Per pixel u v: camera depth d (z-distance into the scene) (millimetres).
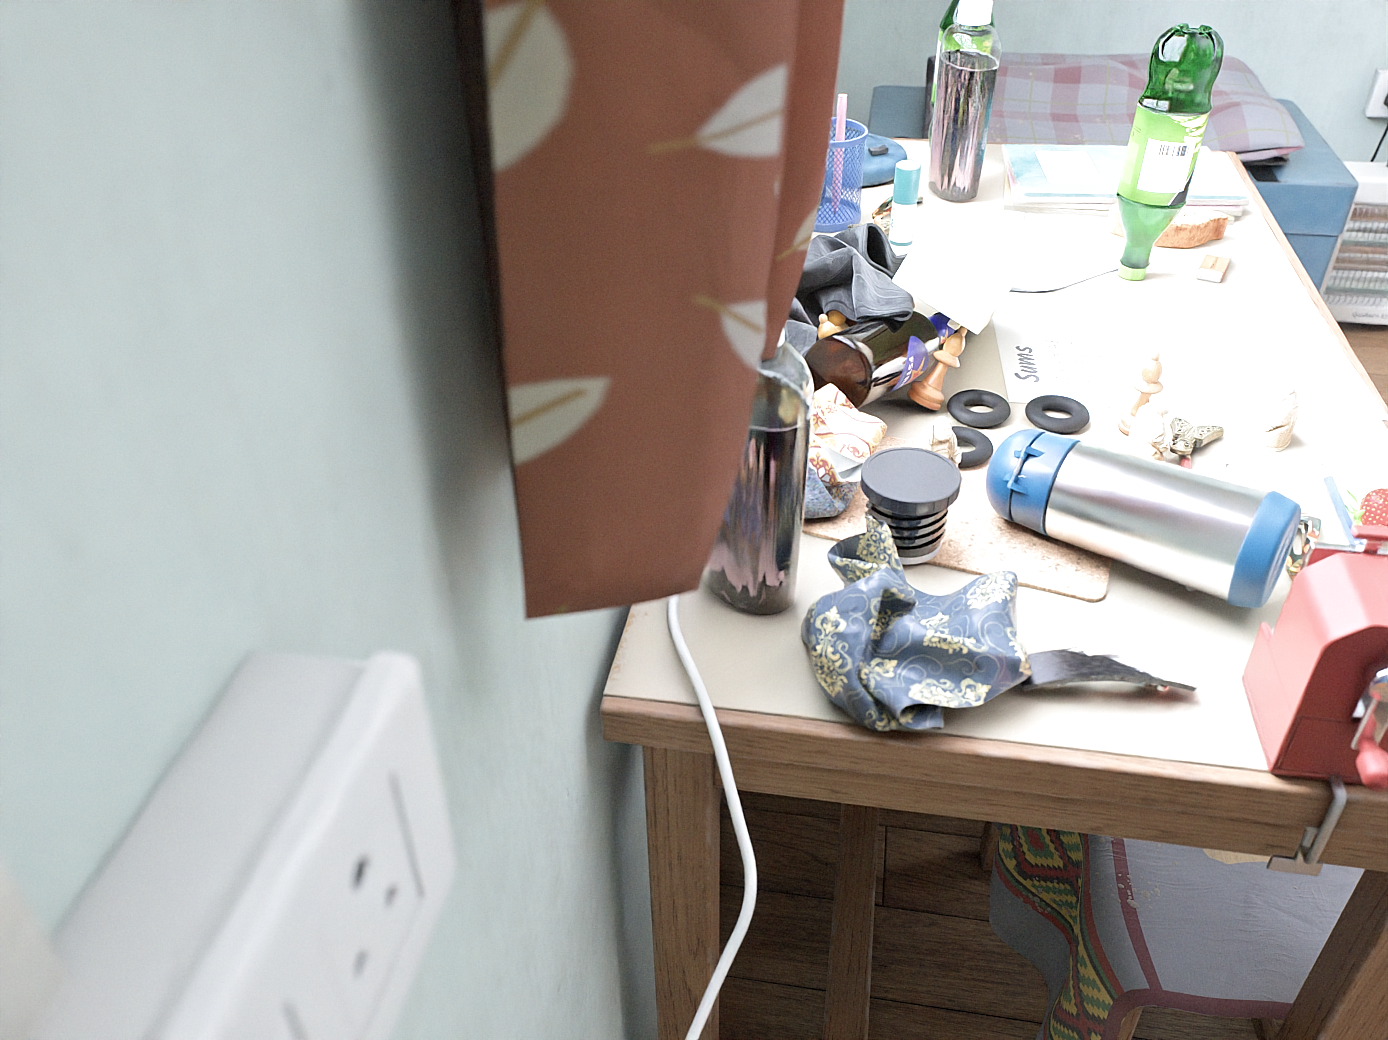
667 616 745
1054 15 2627
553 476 401
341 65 318
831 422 852
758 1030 1310
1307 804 631
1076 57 2480
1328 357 1008
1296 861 666
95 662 237
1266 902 904
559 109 331
